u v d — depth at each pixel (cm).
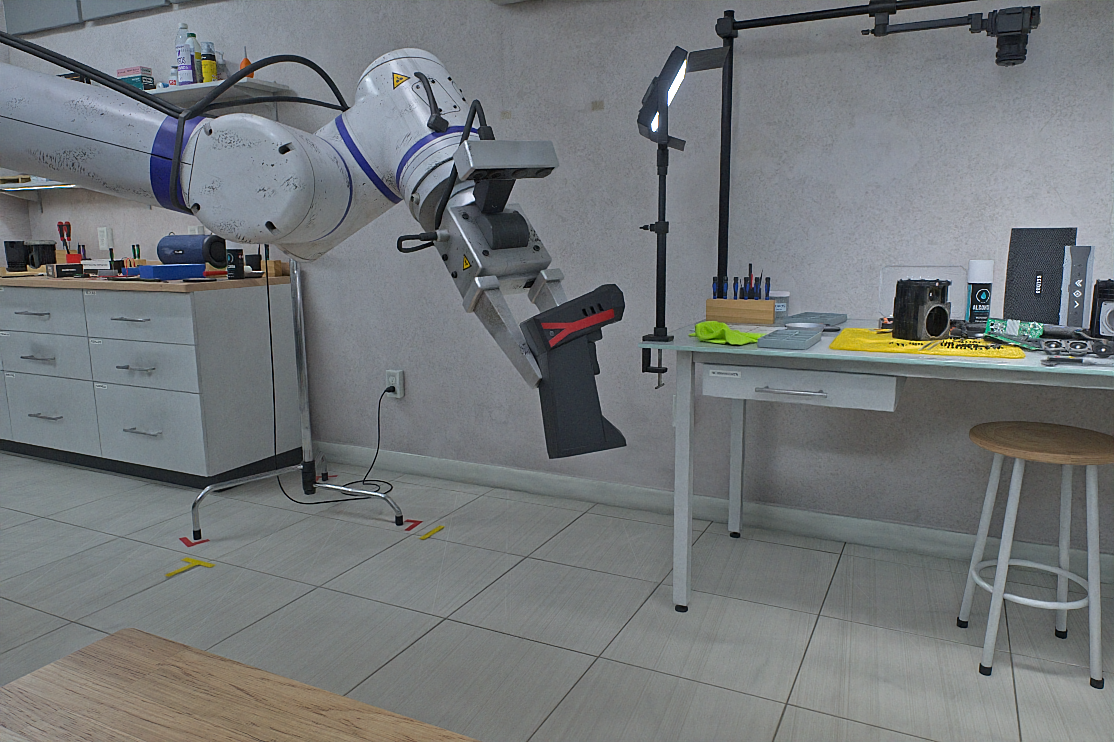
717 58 191.5
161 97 352.7
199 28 357.0
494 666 190.3
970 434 188.7
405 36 309.1
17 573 245.5
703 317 273.5
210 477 321.0
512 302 306.8
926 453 248.3
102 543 268.8
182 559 254.3
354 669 189.5
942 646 197.2
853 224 247.1
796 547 259.7
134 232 399.2
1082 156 217.9
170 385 315.0
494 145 65.6
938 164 233.9
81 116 62.9
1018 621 209.3
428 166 70.4
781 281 259.7
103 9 376.6
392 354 337.5
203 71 338.5
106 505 306.7
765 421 269.7
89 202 411.1
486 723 168.2
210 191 60.8
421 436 337.7
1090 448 173.5
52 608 222.2
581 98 280.6
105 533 277.8
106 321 326.6
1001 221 229.0
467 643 201.1
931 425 246.3
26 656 196.9
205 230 376.1
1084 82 215.0
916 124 234.8
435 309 323.7
